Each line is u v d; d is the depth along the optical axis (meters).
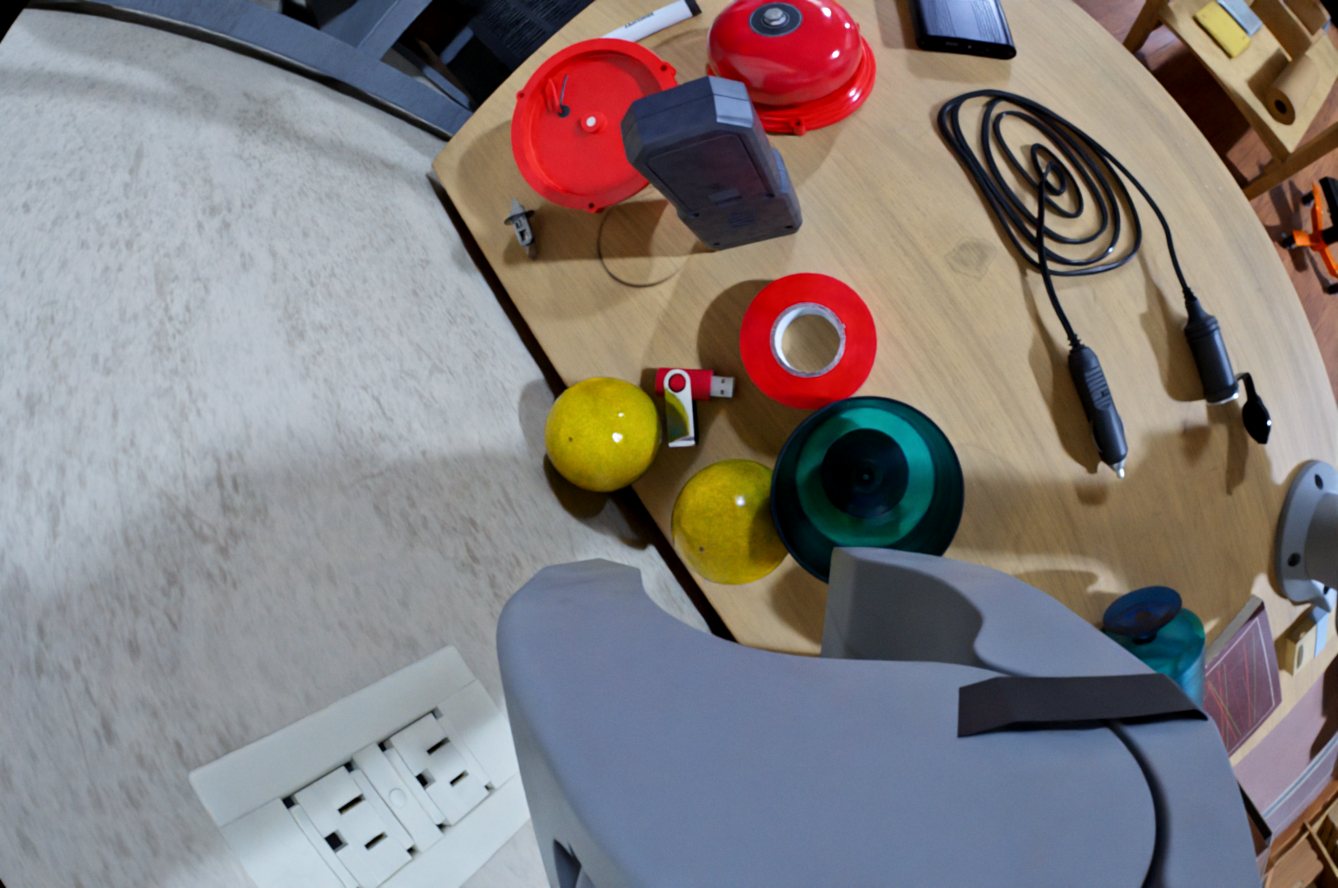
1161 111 0.156
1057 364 0.223
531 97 0.251
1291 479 0.145
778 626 0.300
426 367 0.255
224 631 0.099
